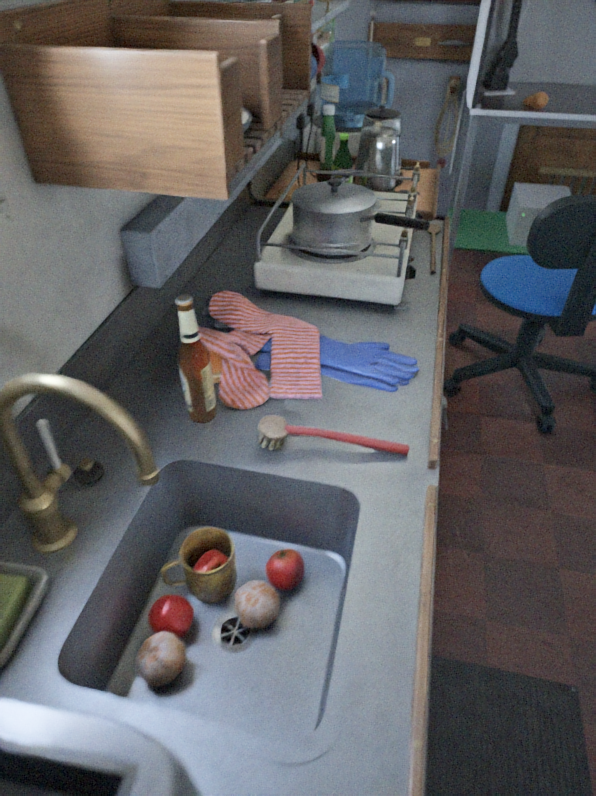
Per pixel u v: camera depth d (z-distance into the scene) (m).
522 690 1.474
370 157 1.644
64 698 0.610
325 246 1.168
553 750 1.367
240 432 0.932
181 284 1.279
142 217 1.028
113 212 0.960
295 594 0.878
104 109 0.666
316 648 0.813
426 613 0.659
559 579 1.728
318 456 0.889
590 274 1.854
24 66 0.656
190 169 0.689
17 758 0.417
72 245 0.860
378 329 1.167
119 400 0.995
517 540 1.837
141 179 0.712
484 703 1.450
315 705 0.754
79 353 0.914
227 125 0.663
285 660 0.800
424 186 1.914
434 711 1.435
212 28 0.830
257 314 1.192
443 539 1.841
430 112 3.258
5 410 0.609
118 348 1.036
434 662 1.531
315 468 0.870
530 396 2.397
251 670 0.789
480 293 3.065
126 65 0.629
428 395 1.004
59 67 0.647
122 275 1.022
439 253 1.436
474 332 2.554
